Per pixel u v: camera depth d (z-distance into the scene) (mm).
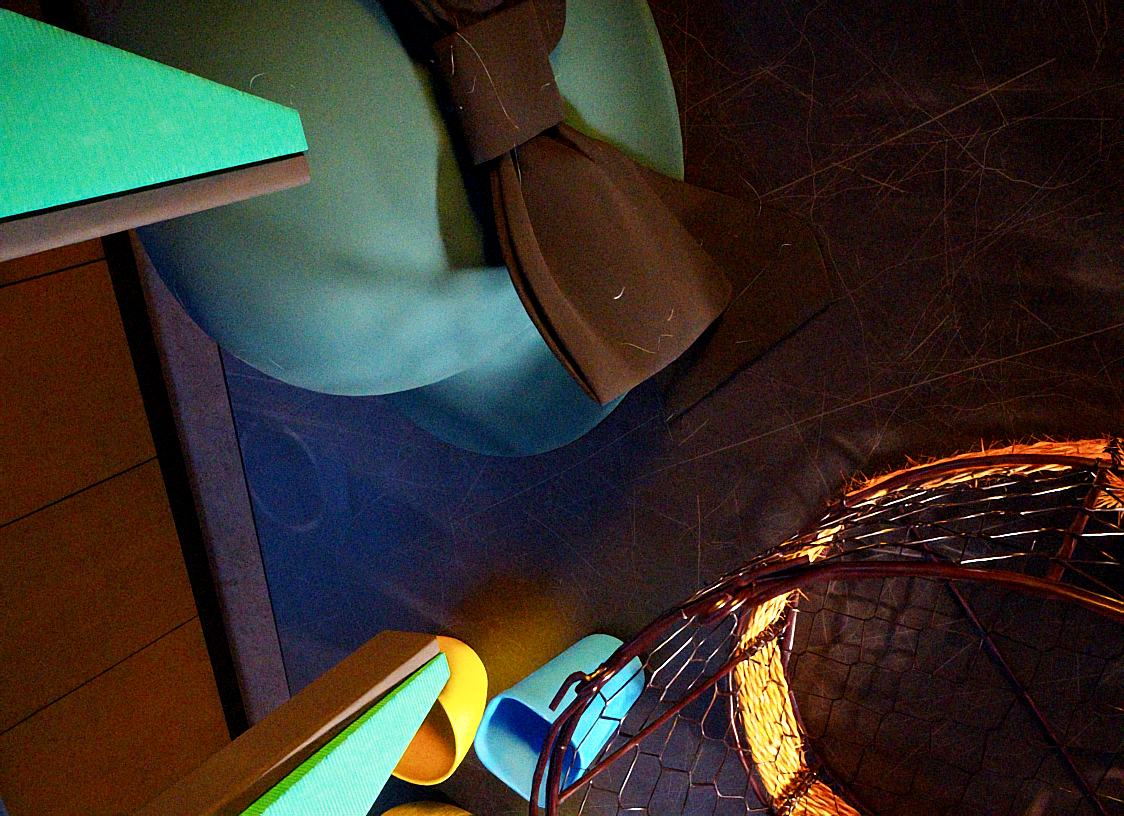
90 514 1963
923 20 363
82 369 1852
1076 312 385
